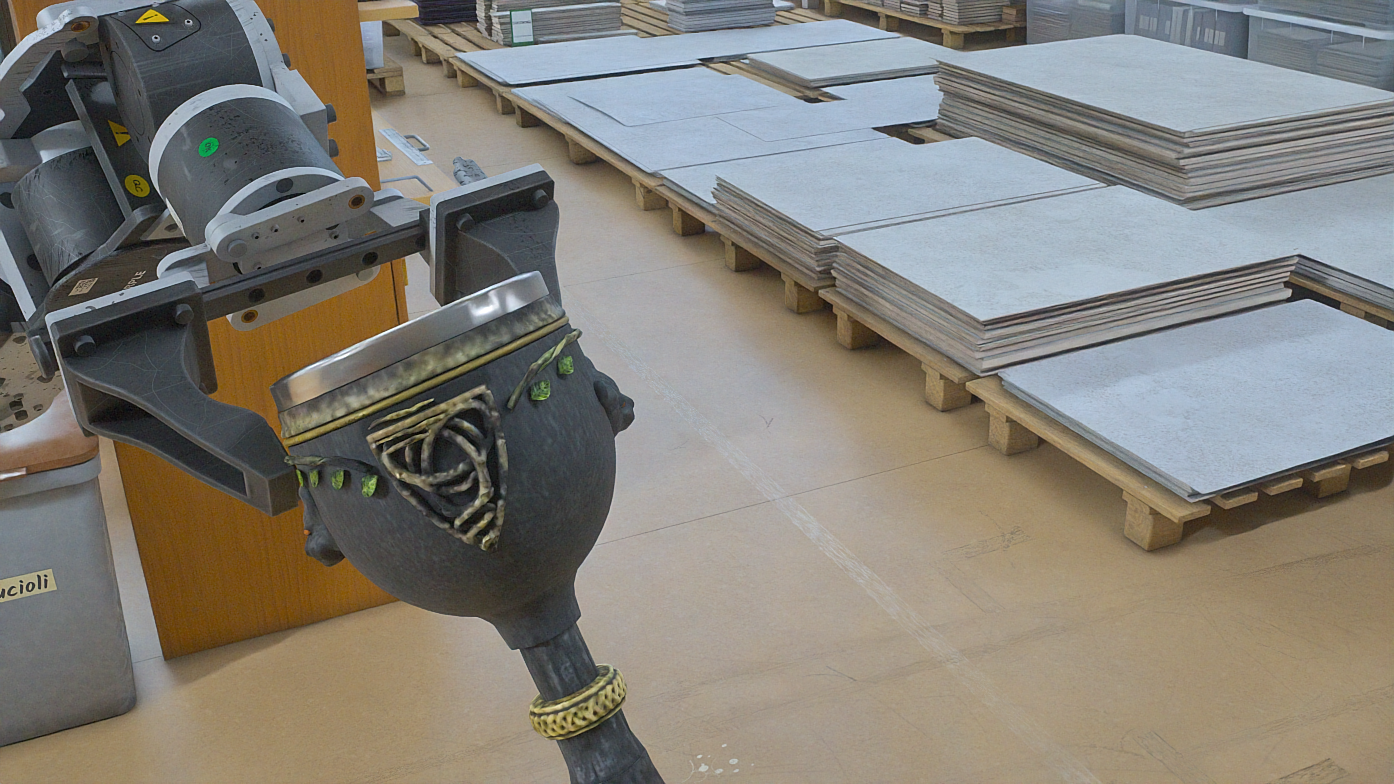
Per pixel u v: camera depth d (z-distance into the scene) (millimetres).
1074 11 7155
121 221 522
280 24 2114
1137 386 2997
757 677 2352
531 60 6692
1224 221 3981
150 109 473
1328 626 2451
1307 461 2658
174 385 390
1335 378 3011
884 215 3859
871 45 6728
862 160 4409
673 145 5119
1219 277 3409
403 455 341
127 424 405
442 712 2283
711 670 2374
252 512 2399
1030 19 7561
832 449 3137
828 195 4054
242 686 2360
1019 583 2604
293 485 386
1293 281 3752
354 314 2343
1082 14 7116
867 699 2290
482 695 2323
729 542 2768
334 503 355
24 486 2043
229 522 2387
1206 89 4618
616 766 387
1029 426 2955
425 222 459
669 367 3593
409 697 2322
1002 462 3060
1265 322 3324
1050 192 4042
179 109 455
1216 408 2886
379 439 340
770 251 4046
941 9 7676
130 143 530
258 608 2474
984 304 3165
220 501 2365
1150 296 3322
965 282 3303
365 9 2186
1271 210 4069
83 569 2152
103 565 2172
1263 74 4822
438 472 342
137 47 471
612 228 4710
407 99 6704
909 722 2232
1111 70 4938
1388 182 4316
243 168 436
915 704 2274
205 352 420
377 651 2447
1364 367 3062
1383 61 5539
